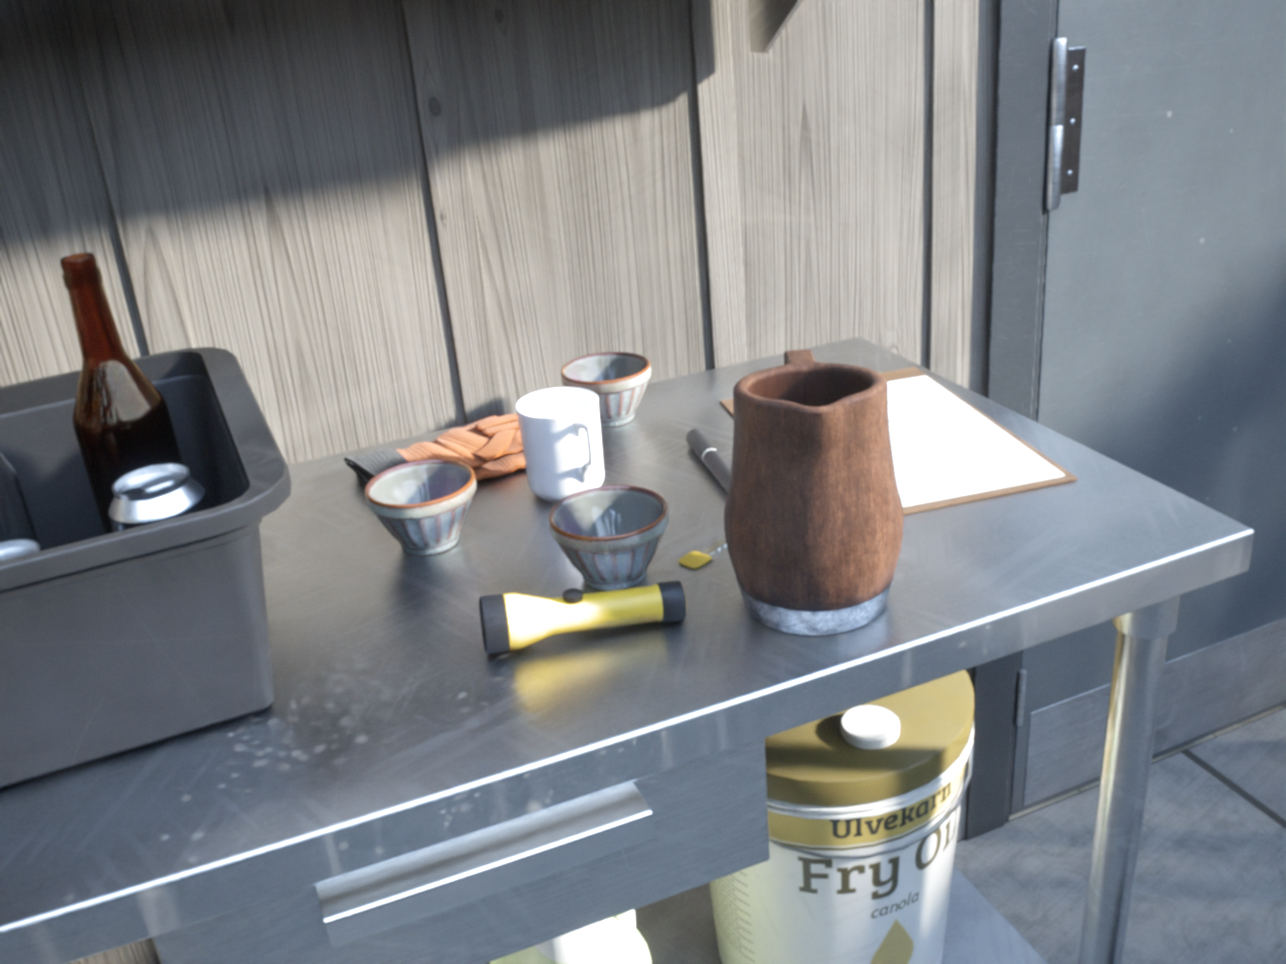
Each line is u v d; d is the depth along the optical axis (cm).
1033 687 184.7
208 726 82.0
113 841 71.8
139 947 141.9
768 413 79.9
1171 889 177.4
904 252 146.8
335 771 76.5
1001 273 151.9
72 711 76.2
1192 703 202.1
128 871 69.3
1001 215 148.6
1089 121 149.3
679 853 86.4
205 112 111.3
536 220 127.6
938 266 148.7
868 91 136.8
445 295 126.8
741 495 84.1
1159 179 157.1
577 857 78.3
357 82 115.5
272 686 82.5
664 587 88.4
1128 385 168.7
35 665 73.6
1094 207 154.7
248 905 71.3
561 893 83.5
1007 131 144.3
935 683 122.5
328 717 82.0
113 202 110.5
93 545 70.8
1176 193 159.1
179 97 109.9
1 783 76.5
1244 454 183.8
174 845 71.1
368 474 114.9
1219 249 165.9
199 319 118.1
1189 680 199.4
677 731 78.9
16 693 73.9
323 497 115.5
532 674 84.8
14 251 109.3
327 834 71.5
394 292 124.6
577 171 127.3
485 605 85.5
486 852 77.0
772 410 79.6
